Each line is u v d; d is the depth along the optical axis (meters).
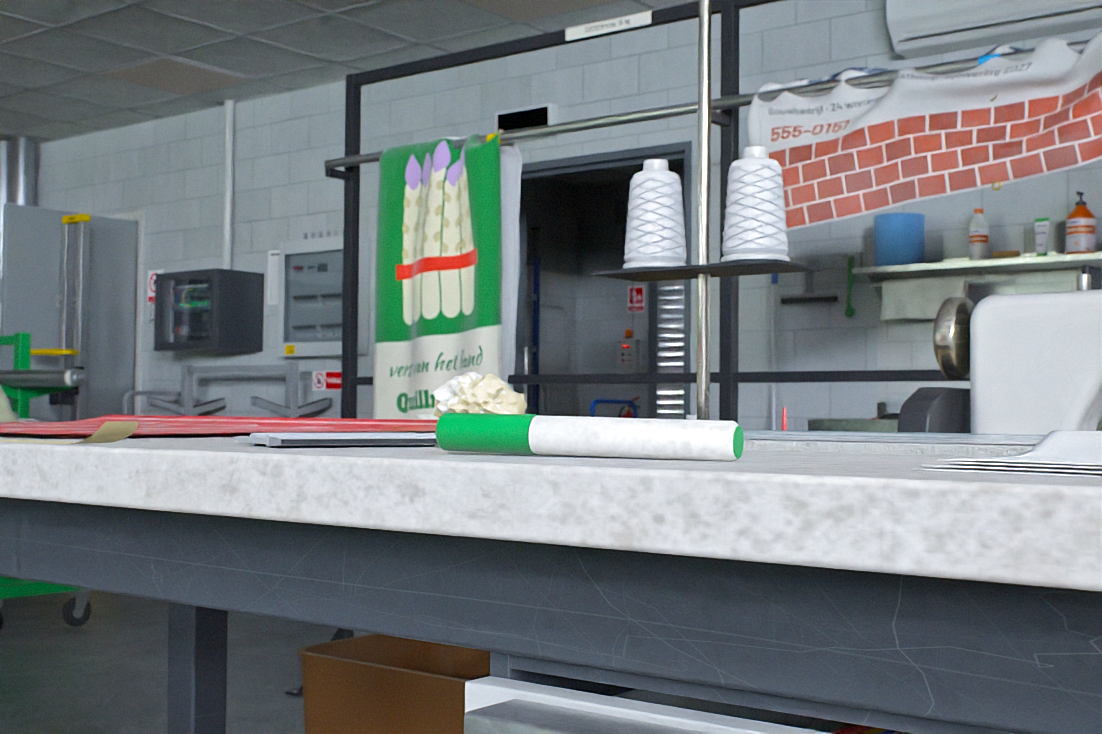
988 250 4.941
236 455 0.609
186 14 5.944
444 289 4.029
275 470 0.591
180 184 7.932
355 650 1.850
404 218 4.184
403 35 6.251
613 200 10.160
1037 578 0.387
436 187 4.062
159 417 1.421
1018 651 0.458
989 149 3.024
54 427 1.070
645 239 1.381
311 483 0.577
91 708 4.048
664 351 9.793
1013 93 3.031
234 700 4.176
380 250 4.220
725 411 3.570
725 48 3.606
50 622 5.654
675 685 0.554
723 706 0.728
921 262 4.953
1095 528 0.377
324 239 6.949
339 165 4.397
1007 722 0.460
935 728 0.486
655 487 0.468
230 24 6.093
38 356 7.628
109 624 5.615
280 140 7.394
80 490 0.682
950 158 3.082
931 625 0.478
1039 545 0.387
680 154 5.844
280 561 0.691
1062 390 1.371
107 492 0.668
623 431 0.558
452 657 1.975
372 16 5.952
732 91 3.589
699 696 0.547
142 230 8.126
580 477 0.488
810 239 5.389
